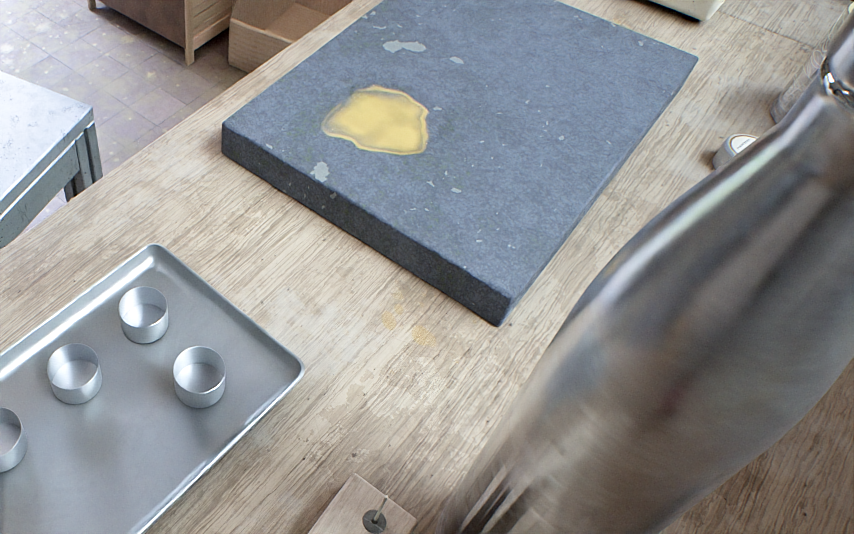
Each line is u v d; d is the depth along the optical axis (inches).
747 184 6.70
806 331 6.69
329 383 17.54
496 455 11.31
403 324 18.56
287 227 20.73
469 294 18.41
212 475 16.15
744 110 23.52
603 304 8.36
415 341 18.23
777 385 7.11
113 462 16.26
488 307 18.20
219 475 16.14
